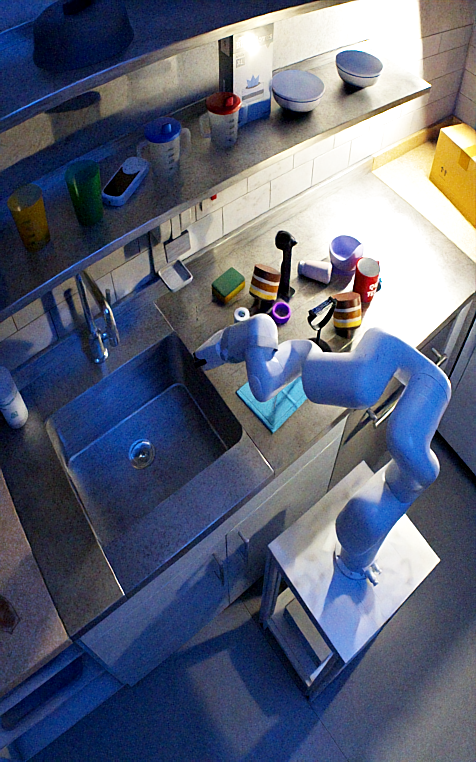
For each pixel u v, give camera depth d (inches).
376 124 69.91
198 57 45.43
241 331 42.39
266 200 64.22
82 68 30.03
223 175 43.16
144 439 59.47
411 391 33.69
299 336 57.63
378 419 61.54
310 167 66.07
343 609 48.87
